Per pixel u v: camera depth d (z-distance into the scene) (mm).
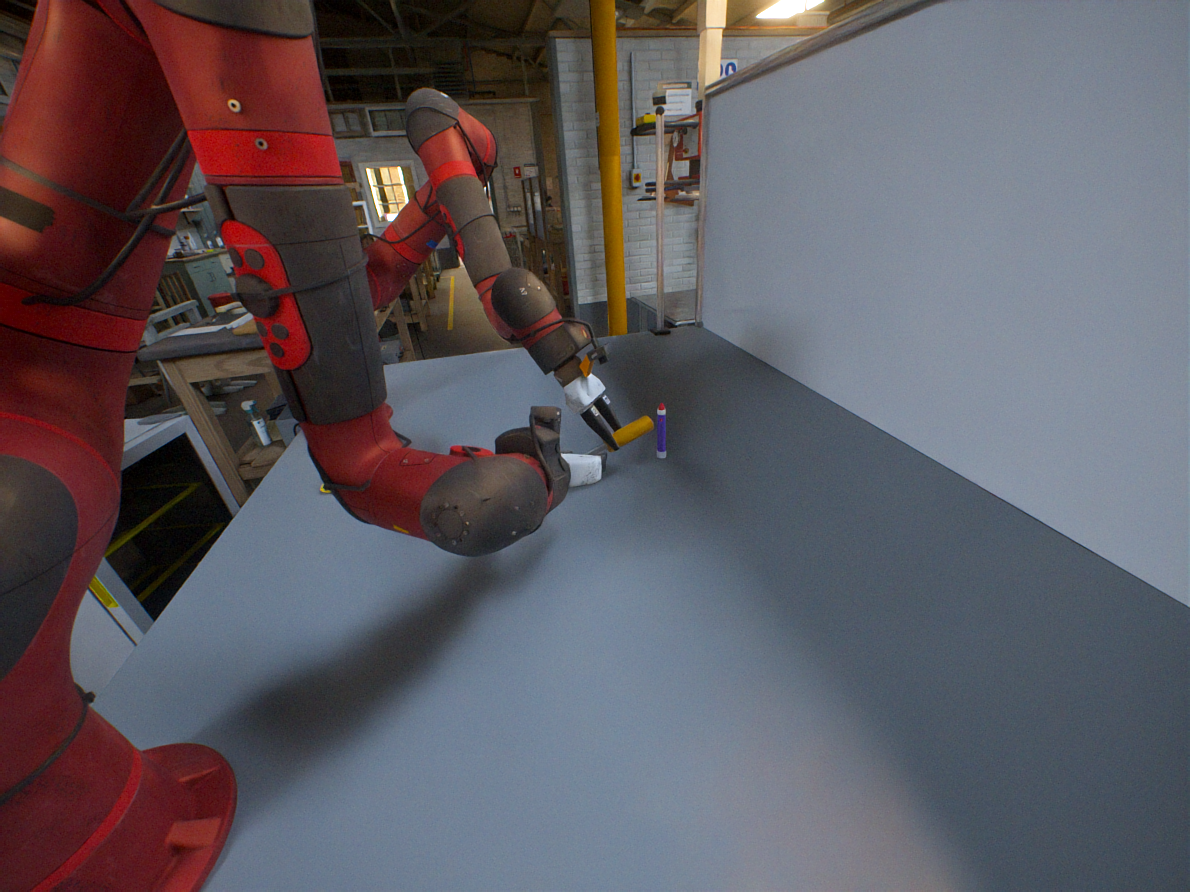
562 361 798
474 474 417
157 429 1411
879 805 409
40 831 315
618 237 3962
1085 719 460
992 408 756
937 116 763
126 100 371
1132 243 559
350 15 11181
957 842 384
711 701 501
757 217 1309
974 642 542
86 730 345
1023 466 724
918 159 808
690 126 2131
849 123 941
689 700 503
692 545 717
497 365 1535
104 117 364
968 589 609
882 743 453
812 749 453
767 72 1162
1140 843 376
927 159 792
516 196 10523
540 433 522
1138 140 539
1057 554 652
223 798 439
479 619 618
